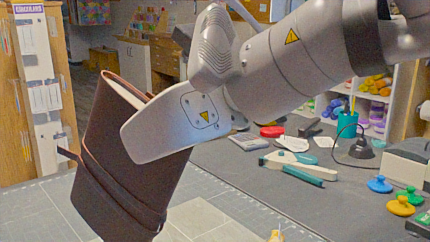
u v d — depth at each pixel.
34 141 2.453
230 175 1.185
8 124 2.609
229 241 0.869
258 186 1.117
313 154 1.330
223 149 1.380
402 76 2.718
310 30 0.267
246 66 0.306
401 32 0.252
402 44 0.244
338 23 0.258
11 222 0.955
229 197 1.059
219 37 0.306
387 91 2.801
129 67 5.775
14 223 0.950
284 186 1.115
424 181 1.061
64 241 0.879
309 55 0.272
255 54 0.302
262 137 1.489
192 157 1.317
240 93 0.314
